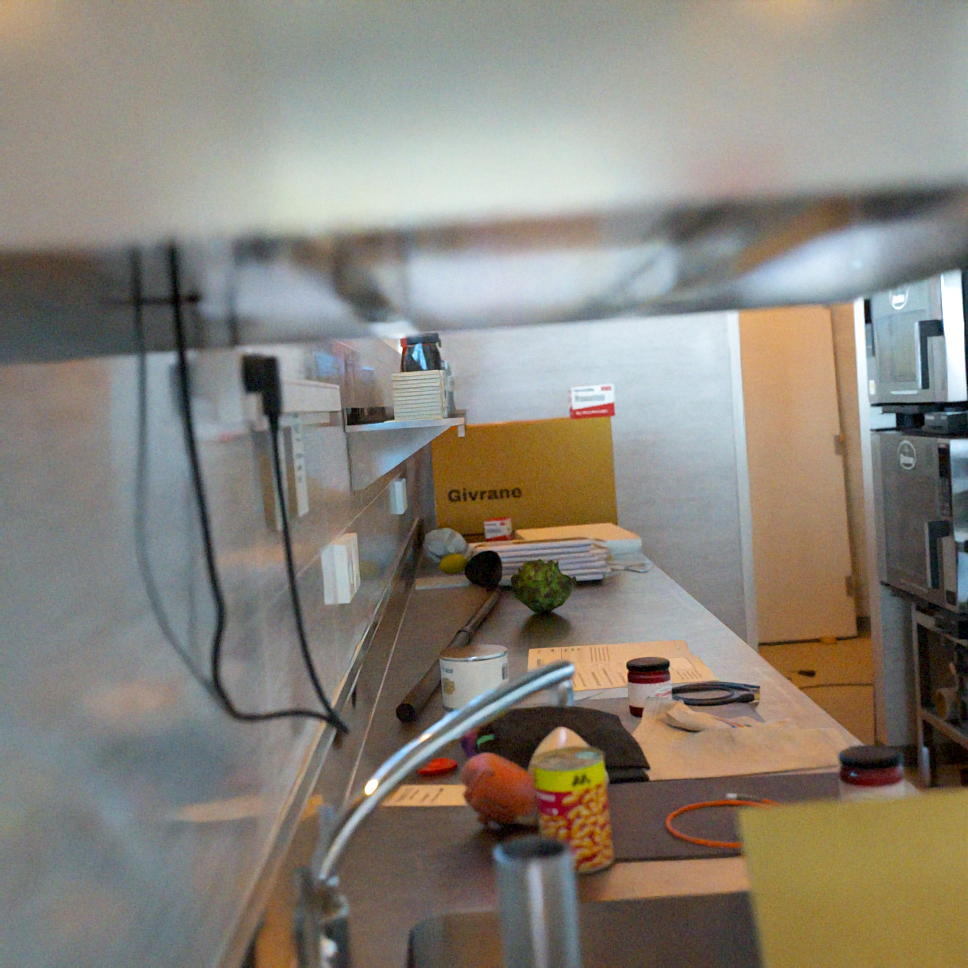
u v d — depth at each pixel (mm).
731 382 5845
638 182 402
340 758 1656
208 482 1058
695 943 1286
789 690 2100
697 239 717
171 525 920
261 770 1205
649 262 903
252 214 403
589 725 1754
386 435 2274
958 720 4221
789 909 751
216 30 400
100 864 702
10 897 571
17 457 619
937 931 739
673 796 1586
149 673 831
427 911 1287
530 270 899
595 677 2292
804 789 1577
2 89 401
